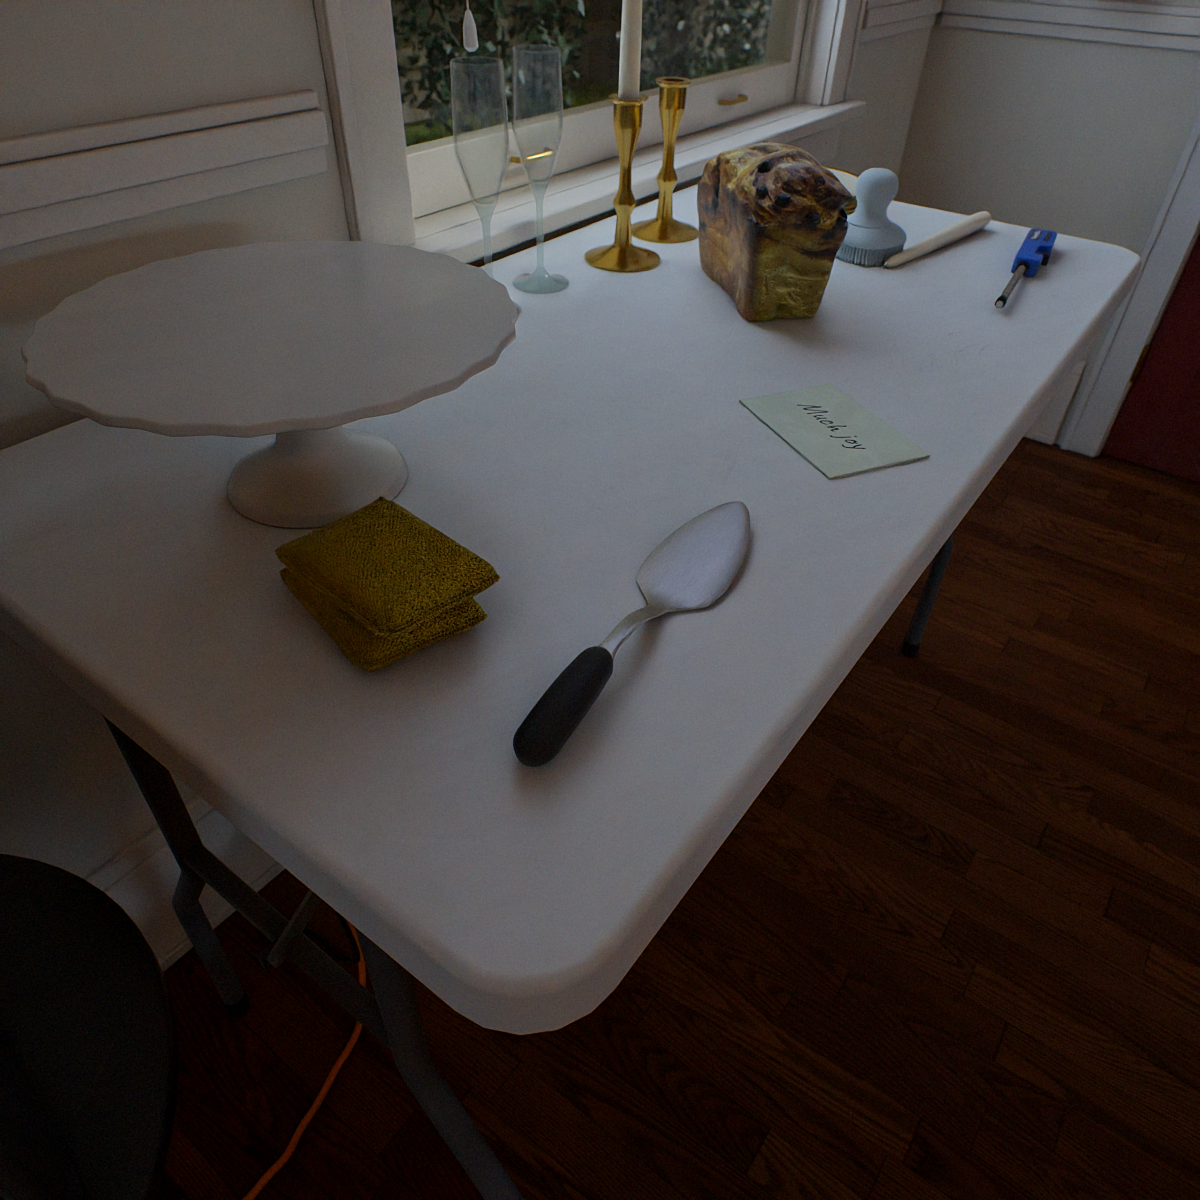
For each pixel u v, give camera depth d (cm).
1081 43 178.2
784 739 46.6
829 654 50.1
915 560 58.3
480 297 58.2
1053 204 195.5
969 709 148.3
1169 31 167.8
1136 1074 102.8
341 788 41.8
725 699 47.1
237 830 110.6
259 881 117.7
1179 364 196.6
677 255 103.7
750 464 66.4
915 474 65.8
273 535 57.7
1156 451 208.5
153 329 52.8
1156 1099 100.7
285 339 52.2
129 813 96.9
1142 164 182.2
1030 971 112.3
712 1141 96.2
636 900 37.6
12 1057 51.7
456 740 44.3
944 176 205.9
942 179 206.5
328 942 112.3
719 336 85.2
